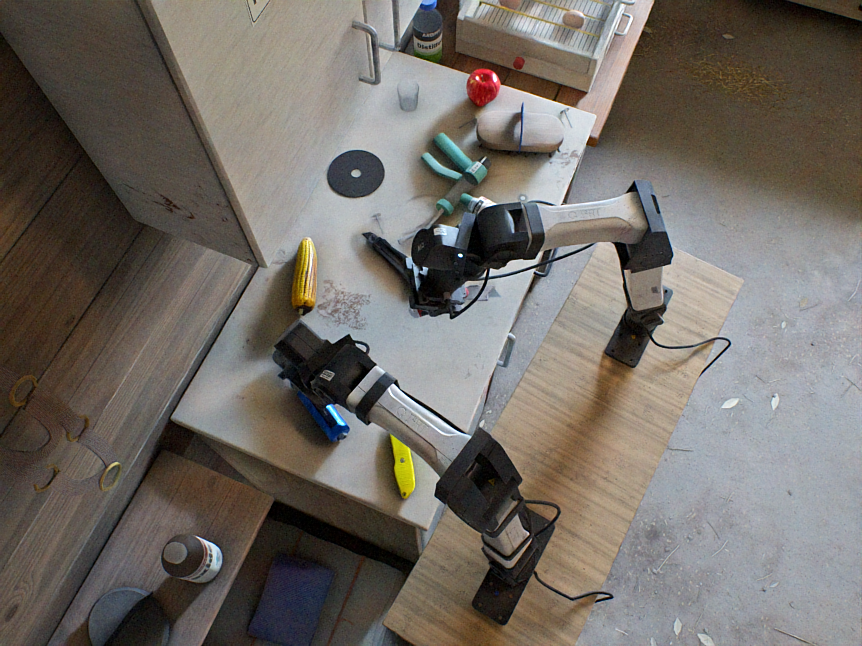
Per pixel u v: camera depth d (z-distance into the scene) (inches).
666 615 80.24
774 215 101.62
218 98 28.27
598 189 103.50
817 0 107.74
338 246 59.01
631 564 82.44
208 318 53.51
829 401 90.39
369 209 60.47
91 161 35.50
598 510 52.26
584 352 57.32
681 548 83.16
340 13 35.93
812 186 103.60
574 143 63.23
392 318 56.33
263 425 52.81
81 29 25.40
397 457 51.07
